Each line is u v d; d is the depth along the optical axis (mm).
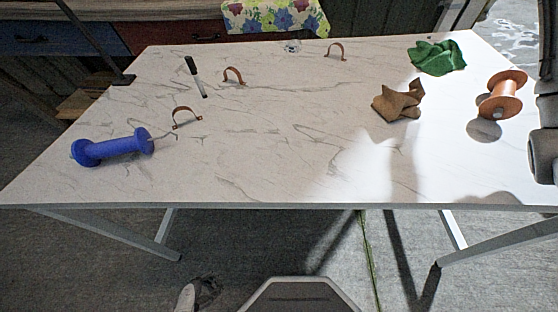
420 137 527
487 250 734
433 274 988
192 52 876
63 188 492
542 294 938
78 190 486
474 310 908
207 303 567
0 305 1028
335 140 536
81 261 1114
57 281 1067
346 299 737
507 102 504
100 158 508
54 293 1038
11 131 1767
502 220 1124
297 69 751
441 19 1415
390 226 1131
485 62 709
